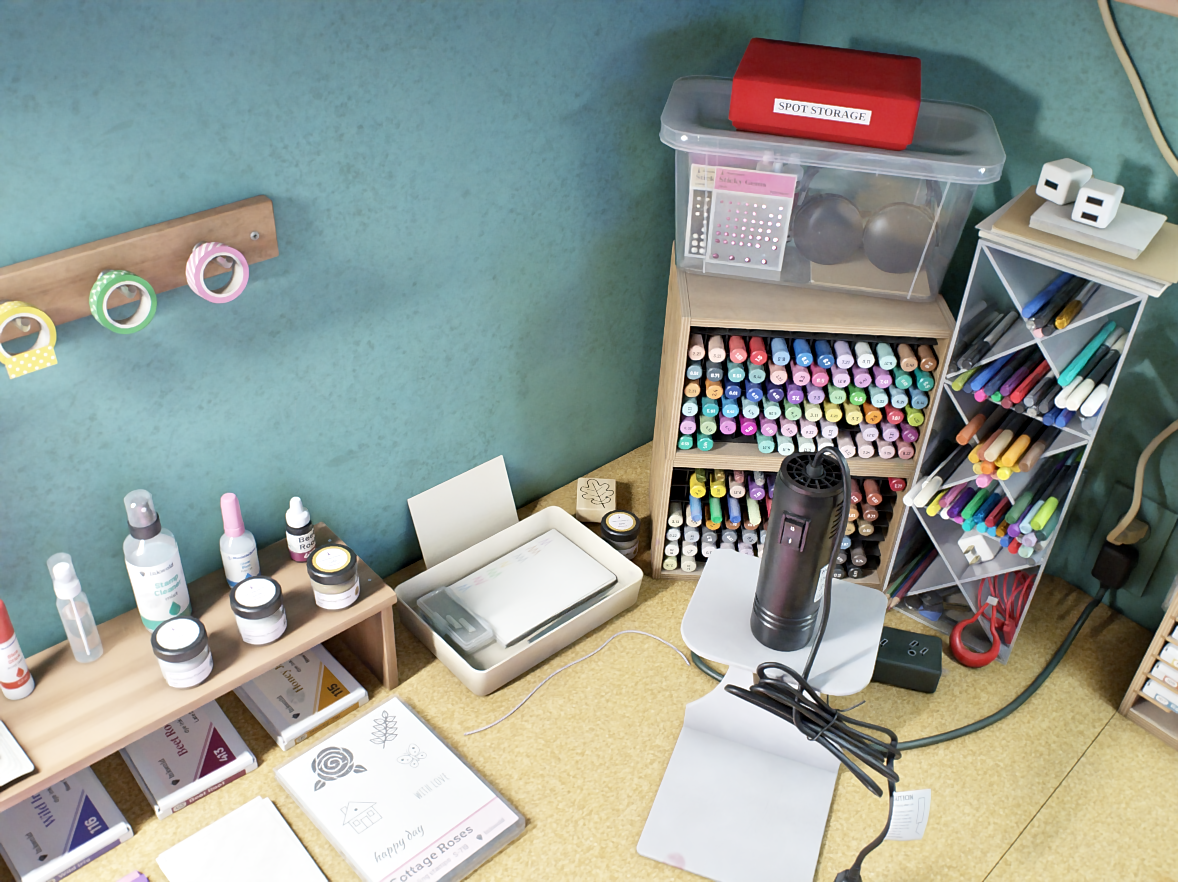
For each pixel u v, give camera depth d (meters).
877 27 1.167
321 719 1.025
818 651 0.850
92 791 0.945
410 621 1.120
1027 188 1.025
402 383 1.088
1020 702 1.084
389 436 1.110
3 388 0.814
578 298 1.204
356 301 1.001
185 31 0.781
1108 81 1.006
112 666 0.921
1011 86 1.079
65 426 0.863
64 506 0.896
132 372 0.881
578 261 1.176
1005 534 1.060
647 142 1.161
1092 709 1.089
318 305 0.975
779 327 1.027
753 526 1.174
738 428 1.150
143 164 0.807
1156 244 0.925
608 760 1.018
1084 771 1.027
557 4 0.995
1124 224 0.926
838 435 1.127
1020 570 1.182
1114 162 1.030
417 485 1.172
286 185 0.896
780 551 0.796
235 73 0.821
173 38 0.778
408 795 0.961
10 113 0.727
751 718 1.010
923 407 1.079
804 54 1.028
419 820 0.941
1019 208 0.971
